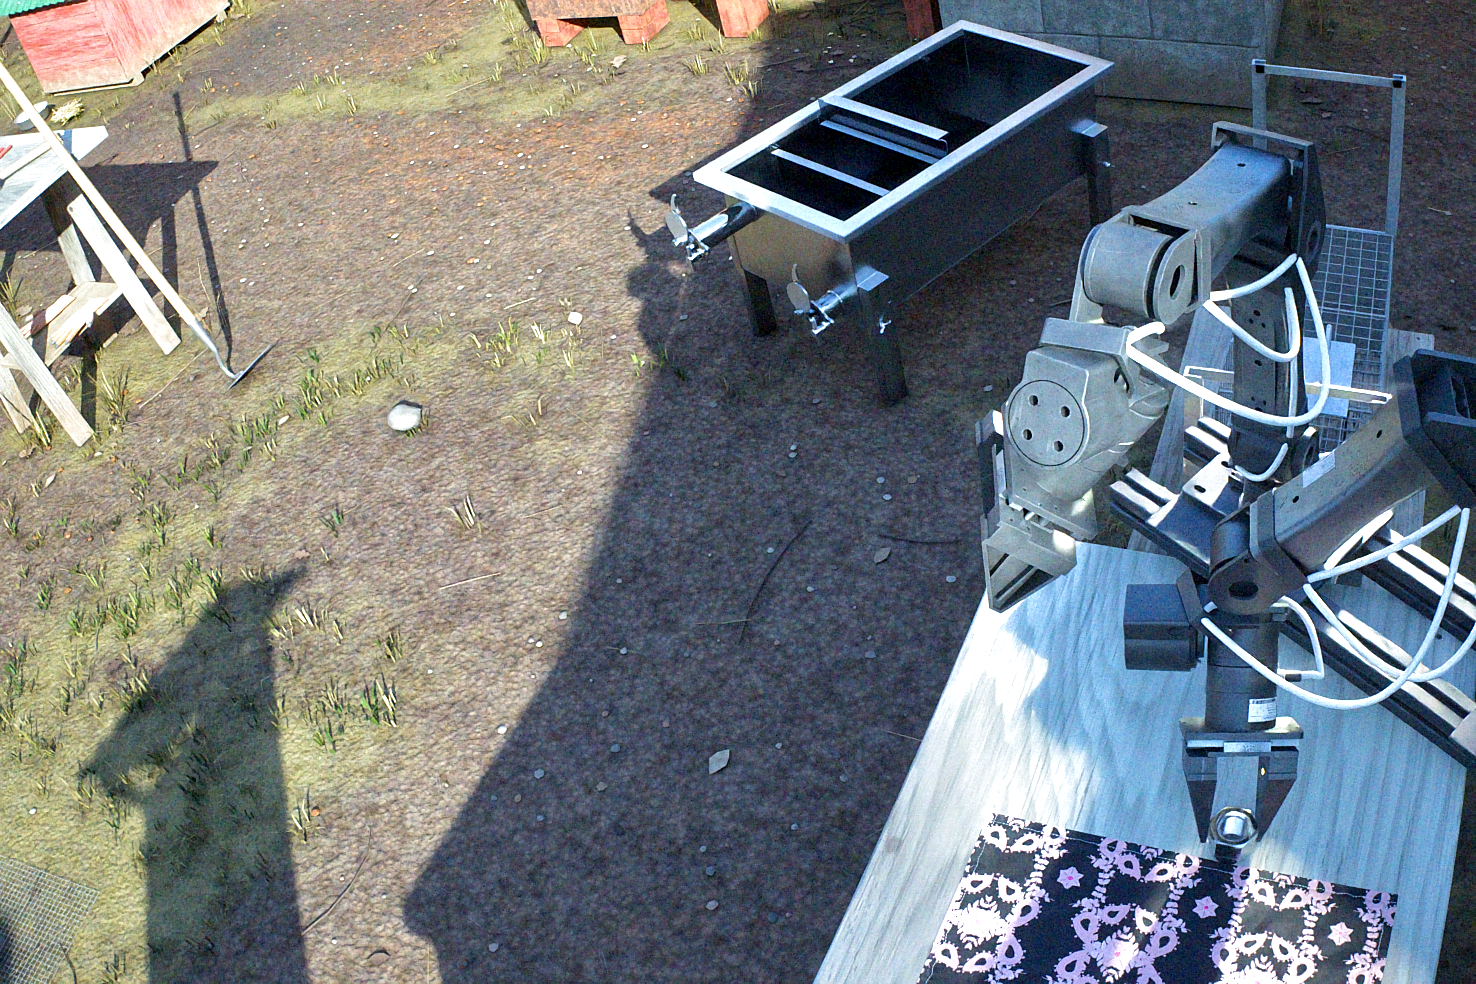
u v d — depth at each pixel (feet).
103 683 9.310
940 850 3.804
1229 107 11.627
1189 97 11.730
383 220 13.504
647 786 7.627
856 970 3.582
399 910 7.335
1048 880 3.641
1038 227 10.788
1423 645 2.820
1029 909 3.589
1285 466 3.845
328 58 17.735
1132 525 4.514
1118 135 11.609
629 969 6.765
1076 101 9.569
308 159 15.242
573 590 8.926
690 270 11.437
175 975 7.265
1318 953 3.240
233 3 21.123
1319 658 3.442
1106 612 4.295
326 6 19.637
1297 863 3.461
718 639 8.305
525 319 11.462
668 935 6.871
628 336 10.920
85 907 7.766
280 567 9.805
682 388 10.254
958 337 9.958
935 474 8.955
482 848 7.545
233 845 7.915
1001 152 9.271
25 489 11.467
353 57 17.480
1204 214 2.804
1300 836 3.520
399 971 7.028
